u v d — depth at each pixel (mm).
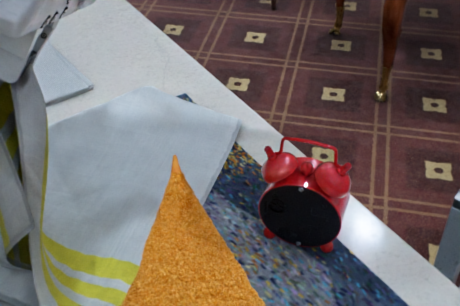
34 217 366
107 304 394
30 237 354
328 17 2640
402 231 1688
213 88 598
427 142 1982
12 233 359
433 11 2667
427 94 2188
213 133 536
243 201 476
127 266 419
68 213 464
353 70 2316
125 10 726
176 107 552
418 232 1684
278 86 2241
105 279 412
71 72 614
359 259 431
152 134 526
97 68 629
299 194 406
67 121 533
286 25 2591
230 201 476
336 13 2460
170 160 508
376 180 1847
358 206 472
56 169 503
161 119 540
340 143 1984
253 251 437
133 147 515
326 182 392
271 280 417
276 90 2221
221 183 492
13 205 357
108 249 433
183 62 635
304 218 418
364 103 2152
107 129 530
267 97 2188
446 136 2004
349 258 431
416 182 1838
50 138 525
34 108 372
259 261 430
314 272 422
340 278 418
